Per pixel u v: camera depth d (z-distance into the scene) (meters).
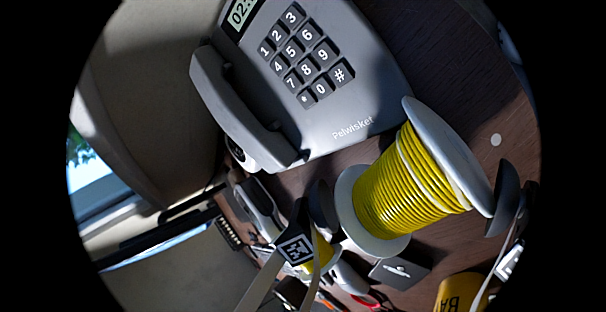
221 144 0.426
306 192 0.249
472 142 0.087
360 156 0.167
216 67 0.138
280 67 0.125
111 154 0.126
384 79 0.097
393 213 0.080
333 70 0.108
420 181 0.063
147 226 0.534
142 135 0.217
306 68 0.116
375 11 0.098
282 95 0.149
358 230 0.100
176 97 0.223
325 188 0.123
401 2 0.080
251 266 0.993
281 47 0.116
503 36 0.072
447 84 0.088
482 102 0.072
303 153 0.189
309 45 0.103
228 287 0.820
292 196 0.279
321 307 0.553
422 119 0.058
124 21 0.064
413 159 0.065
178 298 0.588
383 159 0.094
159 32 0.113
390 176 0.082
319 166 0.211
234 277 0.884
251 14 0.103
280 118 0.170
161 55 0.142
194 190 0.636
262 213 0.287
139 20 0.079
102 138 0.101
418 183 0.064
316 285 0.059
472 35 0.056
